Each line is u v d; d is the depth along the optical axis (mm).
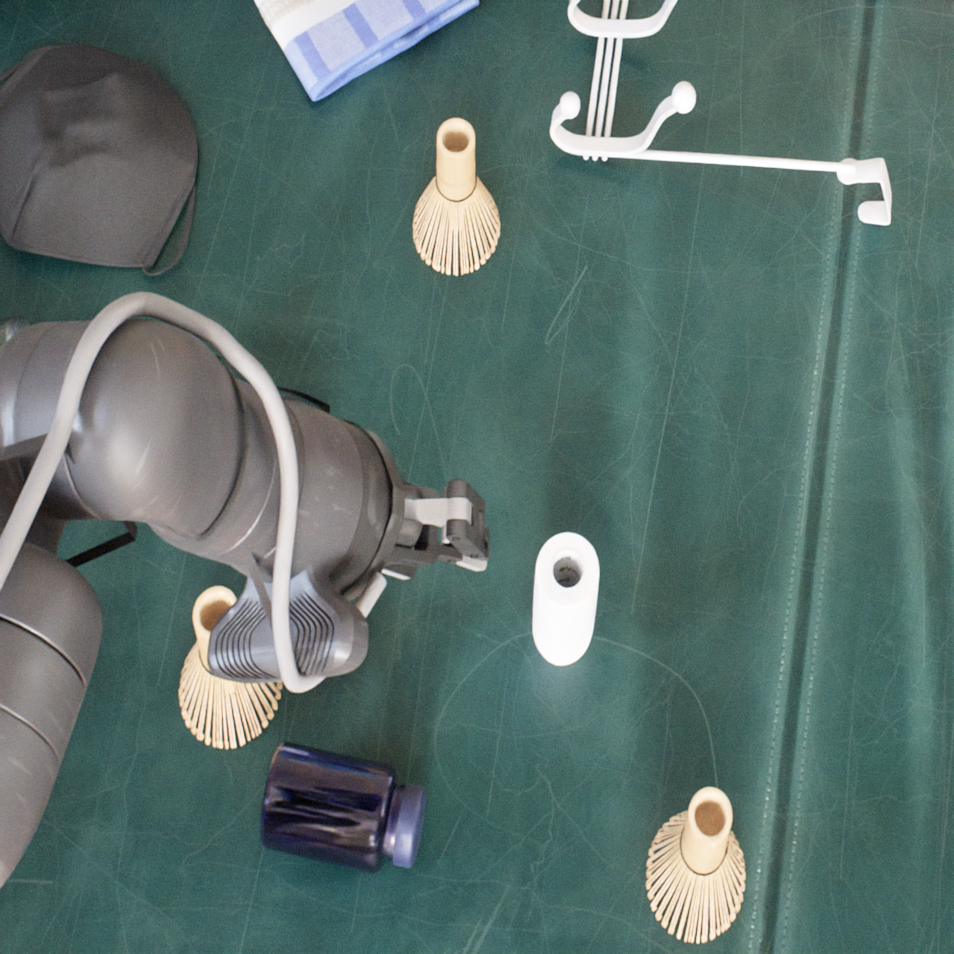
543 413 1375
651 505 1354
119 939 1157
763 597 1333
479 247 1412
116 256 1371
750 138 1517
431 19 1509
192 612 1261
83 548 1269
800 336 1437
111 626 1250
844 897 1241
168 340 805
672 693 1290
